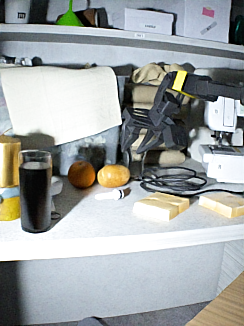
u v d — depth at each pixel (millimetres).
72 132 950
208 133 1267
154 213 767
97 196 834
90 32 966
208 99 731
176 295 1639
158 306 1623
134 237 675
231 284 689
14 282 1386
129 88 1173
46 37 1049
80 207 802
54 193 808
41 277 1416
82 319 1395
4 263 1356
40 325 1454
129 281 1543
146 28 1035
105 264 1488
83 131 957
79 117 945
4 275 1367
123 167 951
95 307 1523
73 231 674
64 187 937
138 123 824
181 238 708
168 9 1160
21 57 1193
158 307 1625
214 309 605
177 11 1099
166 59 1350
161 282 1595
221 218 778
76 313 1502
